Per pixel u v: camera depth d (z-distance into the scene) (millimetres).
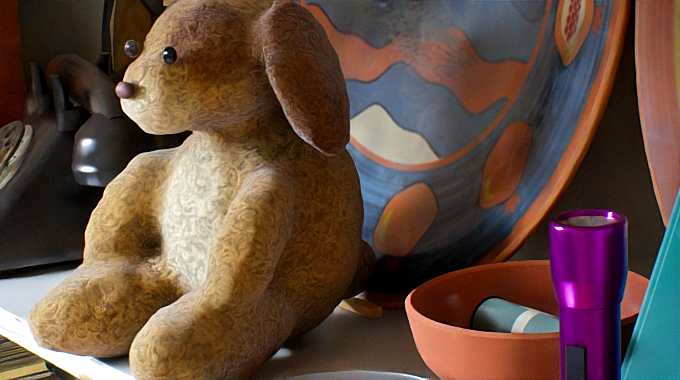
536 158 856
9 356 1526
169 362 809
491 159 908
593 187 932
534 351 731
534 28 888
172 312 828
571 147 827
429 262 921
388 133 992
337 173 878
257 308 839
